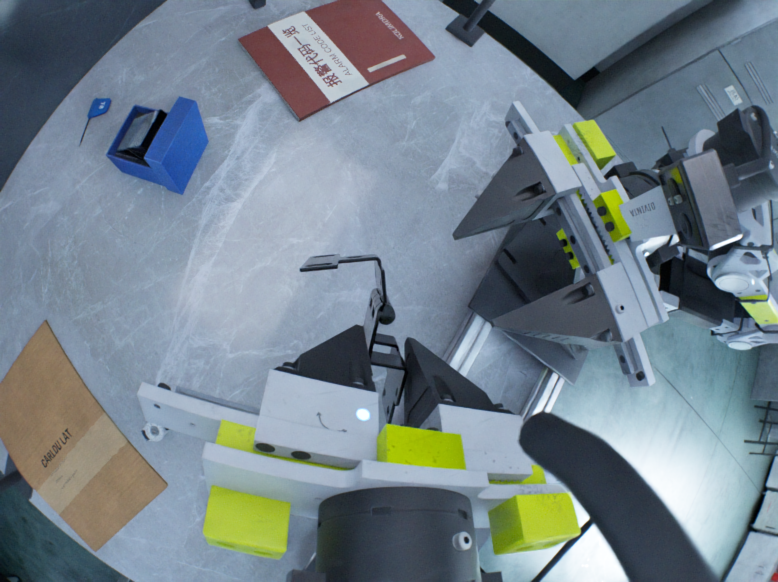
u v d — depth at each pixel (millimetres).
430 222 513
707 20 784
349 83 483
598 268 205
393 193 500
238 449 111
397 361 191
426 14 548
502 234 548
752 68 647
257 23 455
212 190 427
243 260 435
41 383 325
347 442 119
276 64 452
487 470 128
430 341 500
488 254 537
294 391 128
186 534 375
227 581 381
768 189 131
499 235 546
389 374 223
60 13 222
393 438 115
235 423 117
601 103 1397
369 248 484
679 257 356
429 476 108
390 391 210
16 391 307
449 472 112
